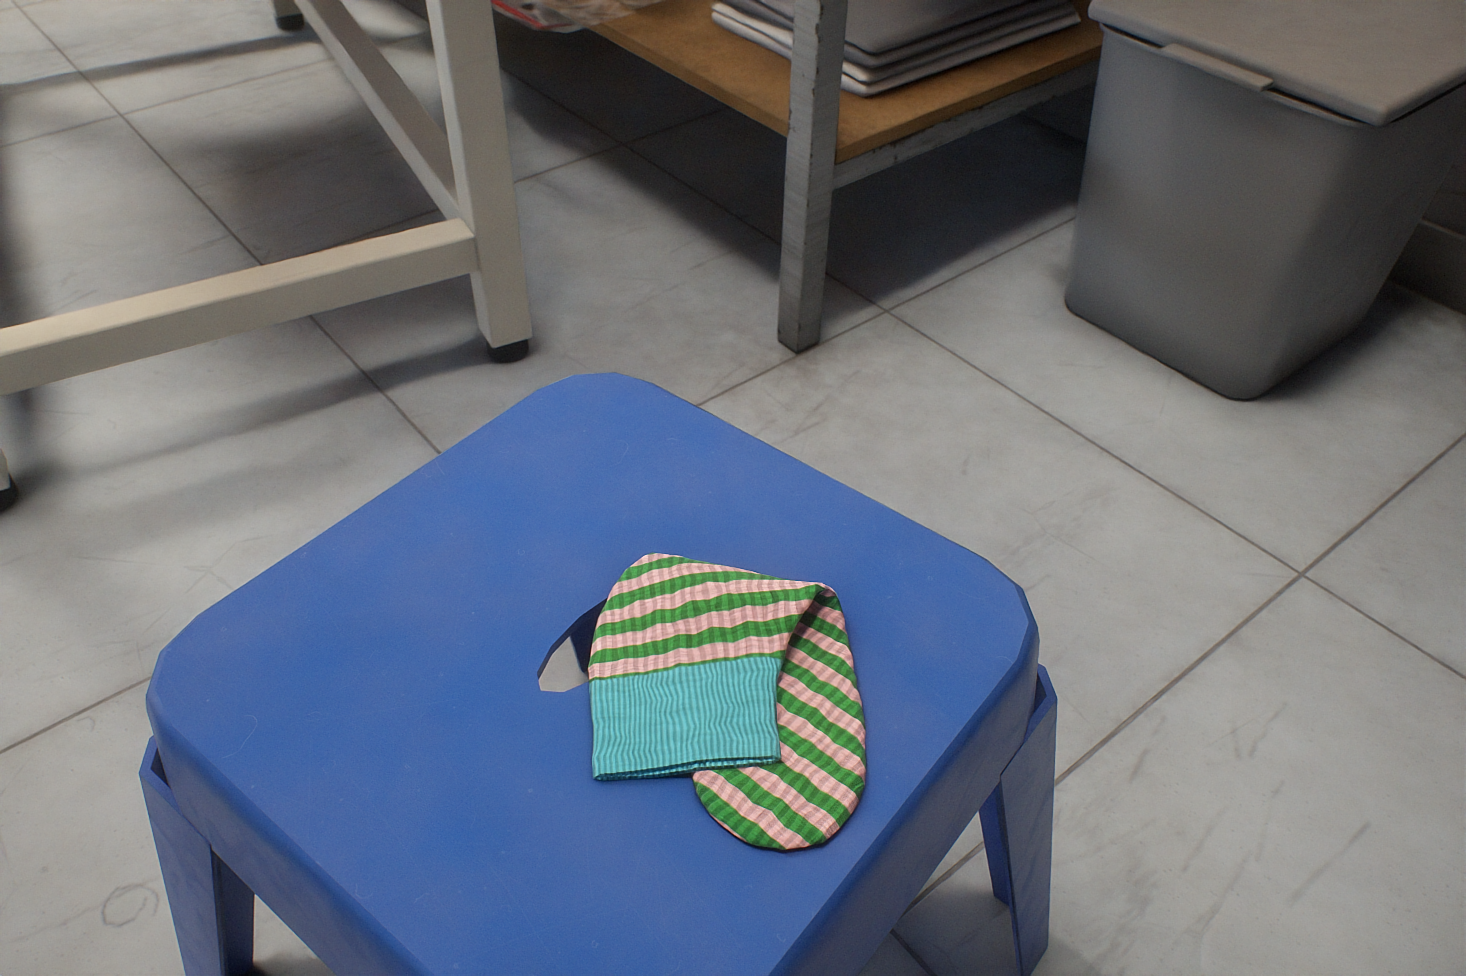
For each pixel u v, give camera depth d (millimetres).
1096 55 1138
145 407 1021
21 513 922
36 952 661
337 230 1244
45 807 729
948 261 1211
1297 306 963
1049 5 1123
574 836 387
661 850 384
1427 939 674
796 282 1037
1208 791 746
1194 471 973
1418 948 670
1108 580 880
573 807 395
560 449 532
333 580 471
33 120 1428
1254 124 897
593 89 1509
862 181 1335
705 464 525
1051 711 498
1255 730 781
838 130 991
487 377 1058
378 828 389
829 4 870
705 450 532
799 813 389
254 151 1374
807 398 1040
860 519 500
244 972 652
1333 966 662
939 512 933
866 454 984
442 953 358
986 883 698
